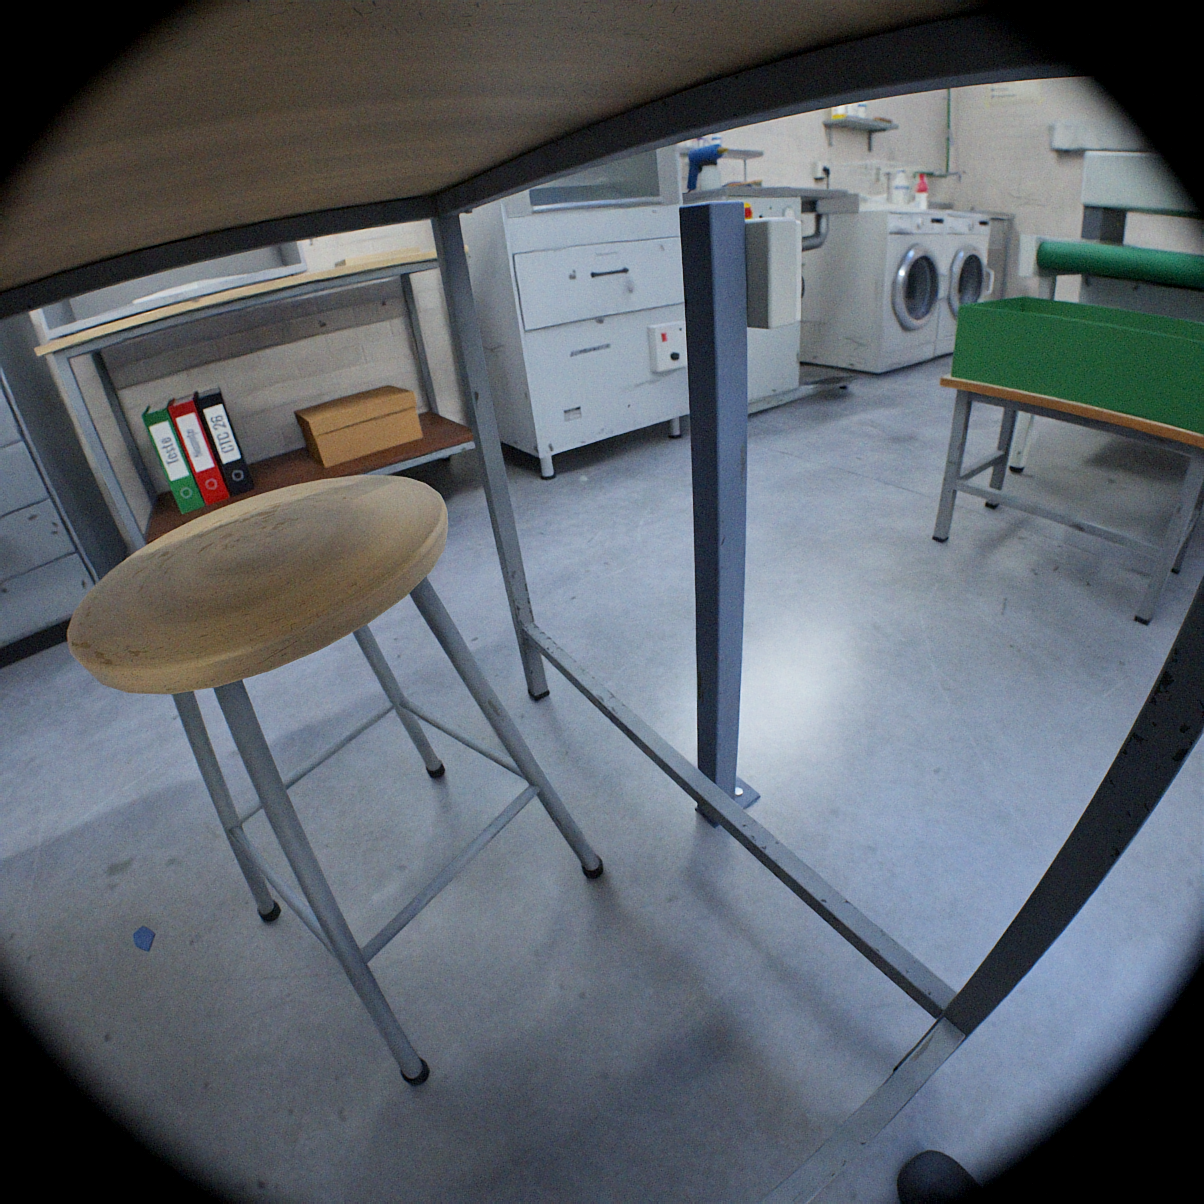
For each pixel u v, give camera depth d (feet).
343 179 1.500
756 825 2.015
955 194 12.251
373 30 0.582
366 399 6.218
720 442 1.709
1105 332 2.941
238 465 5.525
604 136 1.272
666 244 6.252
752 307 1.555
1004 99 10.219
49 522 4.409
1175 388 2.709
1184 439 2.742
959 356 3.836
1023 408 3.642
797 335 7.966
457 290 2.379
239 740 1.316
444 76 0.810
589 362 6.391
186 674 1.119
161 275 5.066
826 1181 1.073
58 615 4.709
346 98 0.819
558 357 6.166
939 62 0.645
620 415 6.897
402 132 1.120
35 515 4.317
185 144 0.818
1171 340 2.630
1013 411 4.539
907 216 8.519
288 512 1.762
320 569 1.384
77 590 4.743
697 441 1.781
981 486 4.178
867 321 9.433
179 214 1.367
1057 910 0.970
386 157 1.336
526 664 3.444
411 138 1.189
